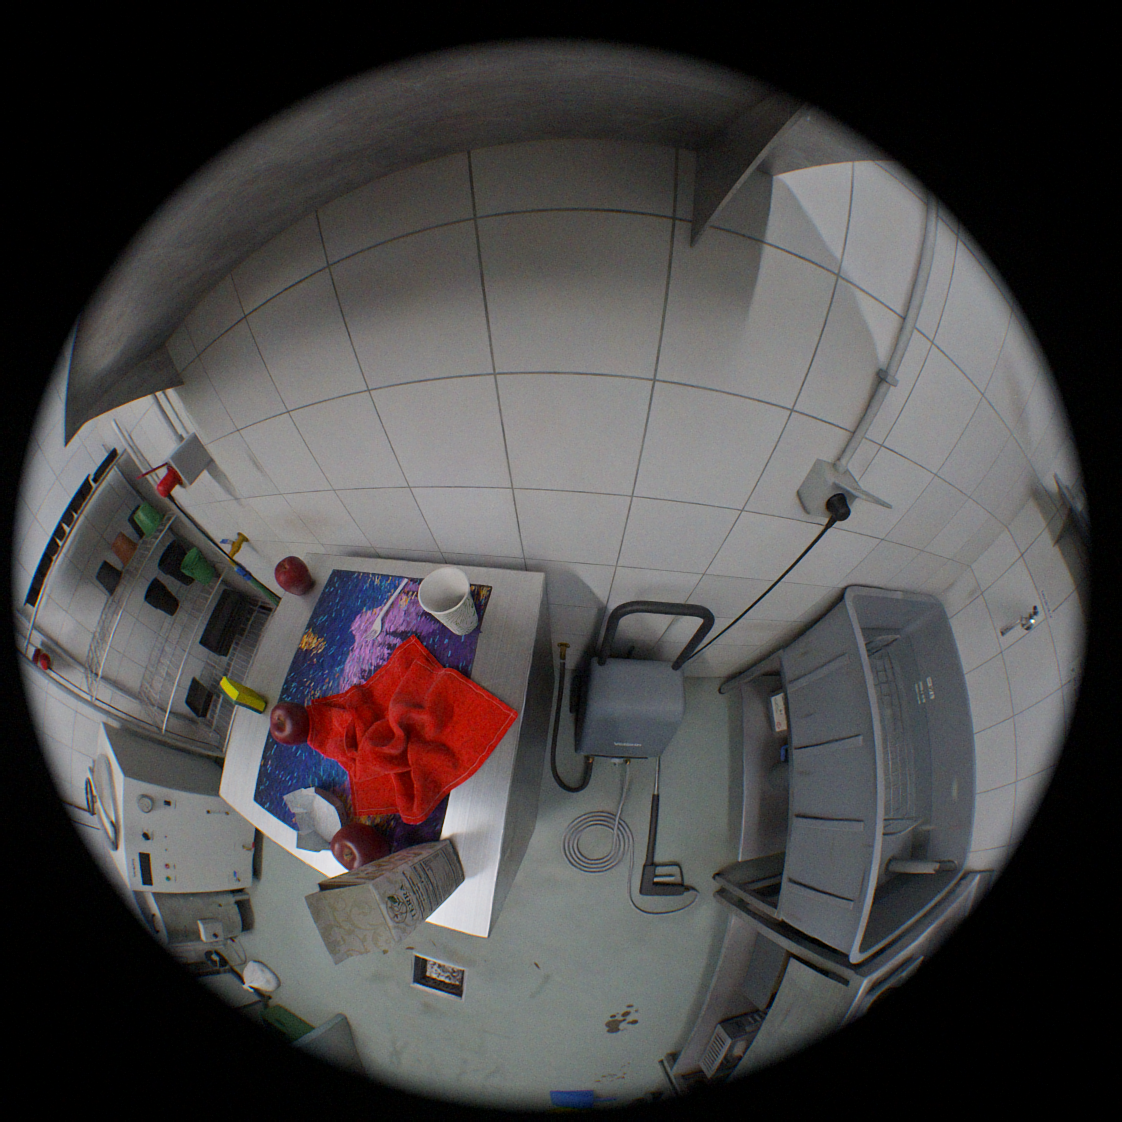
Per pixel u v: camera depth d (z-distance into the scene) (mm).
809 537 486
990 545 285
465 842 327
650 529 548
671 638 941
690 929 629
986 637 285
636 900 750
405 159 87
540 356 317
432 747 387
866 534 437
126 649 494
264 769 349
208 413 346
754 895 511
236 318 208
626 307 253
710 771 1034
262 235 102
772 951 330
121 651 460
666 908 711
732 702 1191
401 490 535
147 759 375
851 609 519
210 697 875
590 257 210
